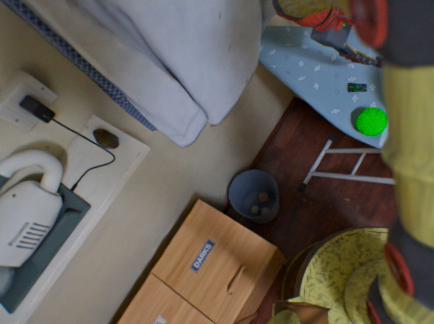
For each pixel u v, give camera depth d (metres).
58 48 0.506
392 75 0.204
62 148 0.688
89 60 0.453
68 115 0.664
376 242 0.667
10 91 0.525
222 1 0.621
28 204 0.542
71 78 0.631
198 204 1.160
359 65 0.912
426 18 0.159
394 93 0.209
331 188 1.672
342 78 0.910
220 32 0.658
